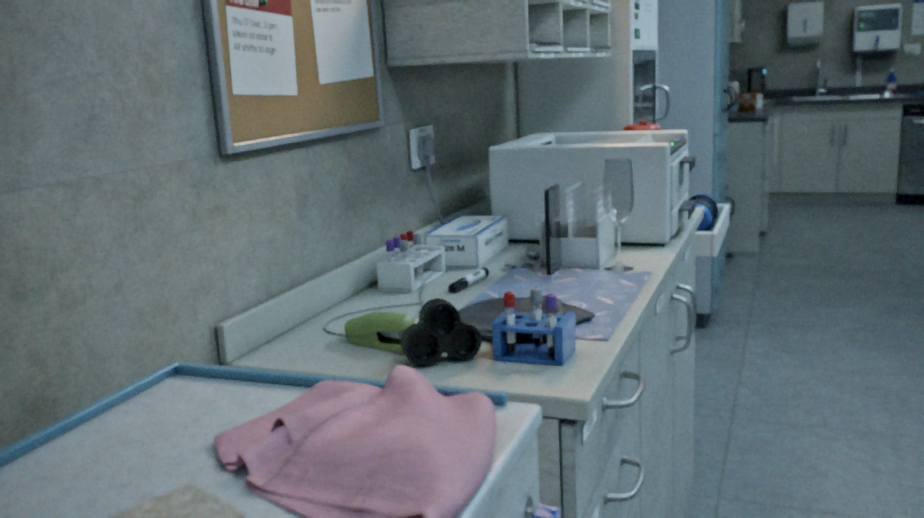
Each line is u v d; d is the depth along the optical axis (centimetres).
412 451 66.0
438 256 166.8
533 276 159.9
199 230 116.1
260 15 125.4
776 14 742.2
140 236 105.6
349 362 118.3
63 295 94.7
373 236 164.8
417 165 180.5
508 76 239.4
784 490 250.7
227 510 64.2
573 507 104.8
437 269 167.5
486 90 222.7
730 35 564.1
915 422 291.1
